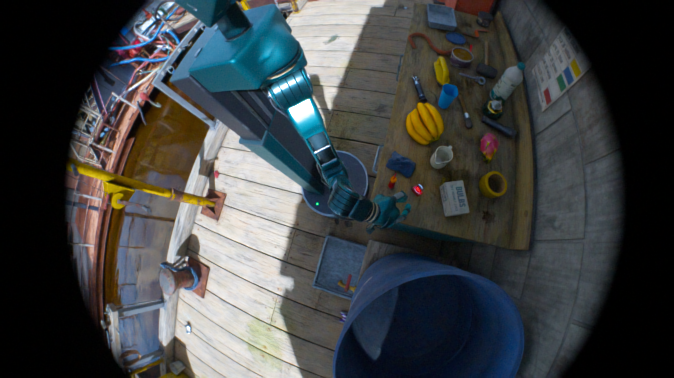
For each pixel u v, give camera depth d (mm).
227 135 1961
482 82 741
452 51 730
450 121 724
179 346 1528
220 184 1835
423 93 738
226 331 1506
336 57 1973
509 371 345
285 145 749
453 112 730
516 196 611
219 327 1523
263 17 274
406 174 697
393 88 1771
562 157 428
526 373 315
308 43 2105
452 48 805
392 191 701
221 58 261
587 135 315
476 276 408
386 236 1496
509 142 668
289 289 1517
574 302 277
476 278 404
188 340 1533
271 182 1743
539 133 559
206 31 330
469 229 630
